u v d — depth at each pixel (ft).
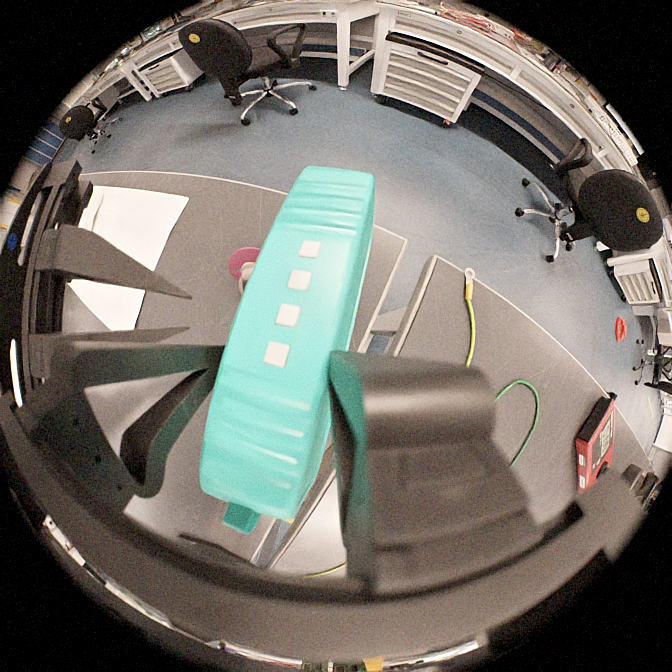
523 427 0.700
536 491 0.712
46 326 0.169
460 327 0.692
